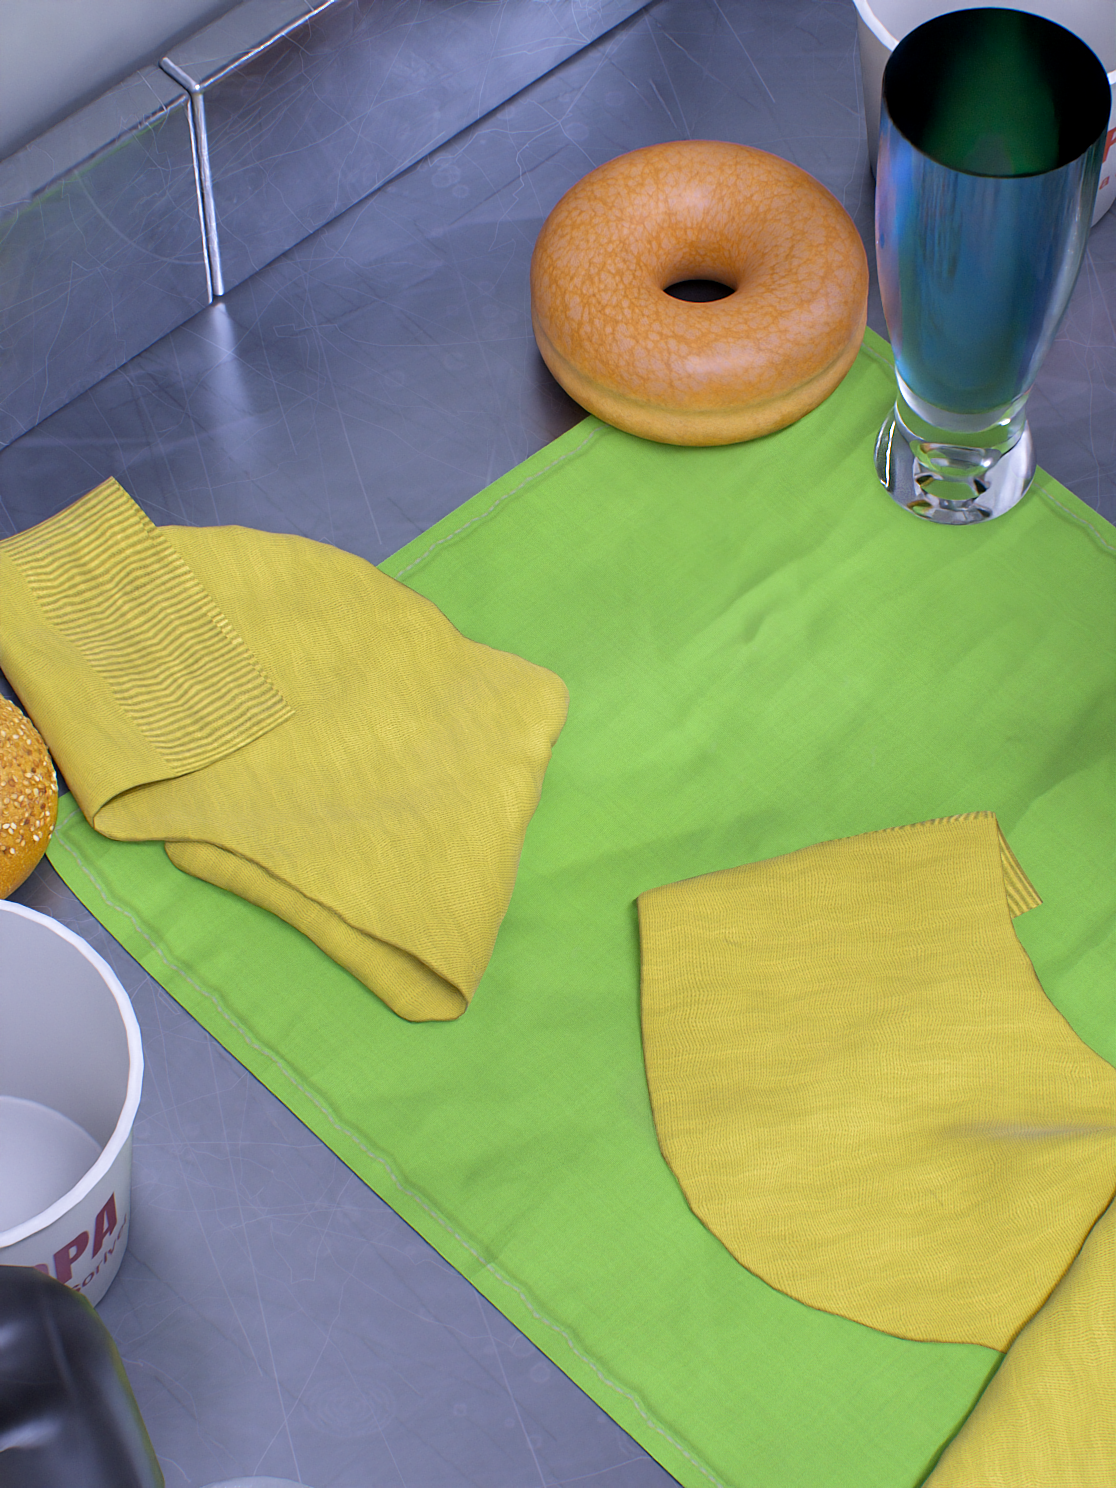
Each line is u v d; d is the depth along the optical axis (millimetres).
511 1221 1010
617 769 1081
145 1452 549
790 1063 1028
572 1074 1032
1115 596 1111
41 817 1051
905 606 1109
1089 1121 1021
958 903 1050
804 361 1111
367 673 1094
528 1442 979
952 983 1038
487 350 1157
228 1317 996
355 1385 987
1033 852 1067
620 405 1119
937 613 1108
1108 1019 1040
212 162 1119
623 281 1118
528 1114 1025
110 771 1061
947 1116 1022
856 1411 982
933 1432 979
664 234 1138
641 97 1209
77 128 1084
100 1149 1019
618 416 1122
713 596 1111
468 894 1043
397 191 1189
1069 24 1193
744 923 1045
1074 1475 960
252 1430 980
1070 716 1090
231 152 1122
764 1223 1006
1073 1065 1030
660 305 1114
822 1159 1015
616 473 1133
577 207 1134
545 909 1058
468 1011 1041
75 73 1089
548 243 1130
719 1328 994
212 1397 985
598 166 1194
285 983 1046
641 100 1208
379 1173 1017
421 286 1170
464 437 1141
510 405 1147
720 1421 980
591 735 1086
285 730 1083
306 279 1171
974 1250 1001
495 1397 985
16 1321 514
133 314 1139
